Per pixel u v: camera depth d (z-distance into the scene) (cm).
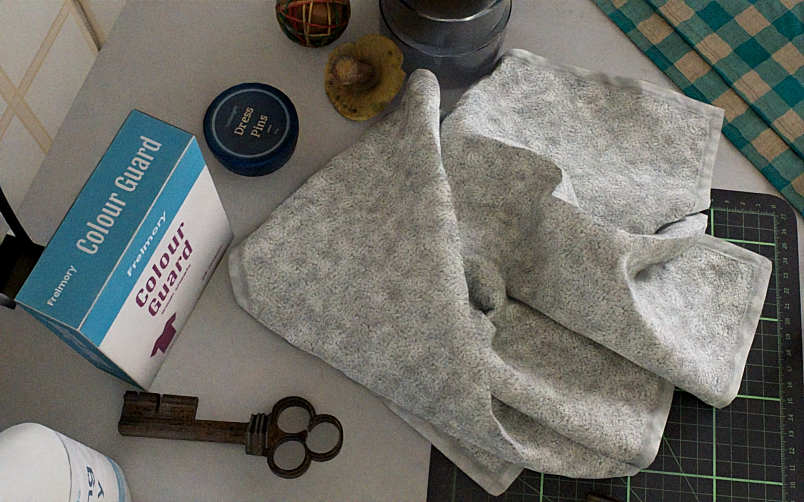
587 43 64.7
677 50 64.3
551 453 52.8
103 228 44.8
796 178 61.3
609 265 51.9
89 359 53.8
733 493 54.6
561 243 53.5
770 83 63.4
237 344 57.4
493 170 57.3
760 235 60.0
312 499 54.4
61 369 56.7
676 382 54.2
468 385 51.2
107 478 49.5
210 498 54.4
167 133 46.5
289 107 60.3
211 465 55.0
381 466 55.1
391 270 54.4
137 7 65.2
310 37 61.4
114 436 55.5
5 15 51.5
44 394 56.2
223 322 57.8
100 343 46.3
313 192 58.8
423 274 53.3
